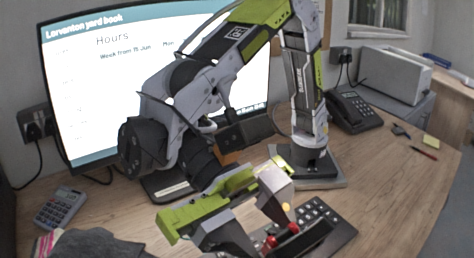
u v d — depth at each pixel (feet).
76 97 1.441
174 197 1.928
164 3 1.519
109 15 1.352
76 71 1.376
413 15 5.751
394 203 1.822
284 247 0.644
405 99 3.808
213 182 0.906
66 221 1.610
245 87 2.200
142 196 1.973
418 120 3.951
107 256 1.231
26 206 1.703
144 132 0.874
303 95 1.777
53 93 1.334
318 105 1.792
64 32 1.228
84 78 1.427
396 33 5.522
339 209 1.834
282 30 1.492
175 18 1.610
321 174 2.059
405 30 5.894
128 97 1.659
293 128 2.086
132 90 1.656
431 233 3.974
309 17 1.313
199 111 0.956
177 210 0.828
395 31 5.447
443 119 4.816
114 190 2.012
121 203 1.887
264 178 1.011
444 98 4.663
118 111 1.655
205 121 1.110
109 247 1.301
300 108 1.895
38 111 1.820
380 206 1.814
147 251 1.517
